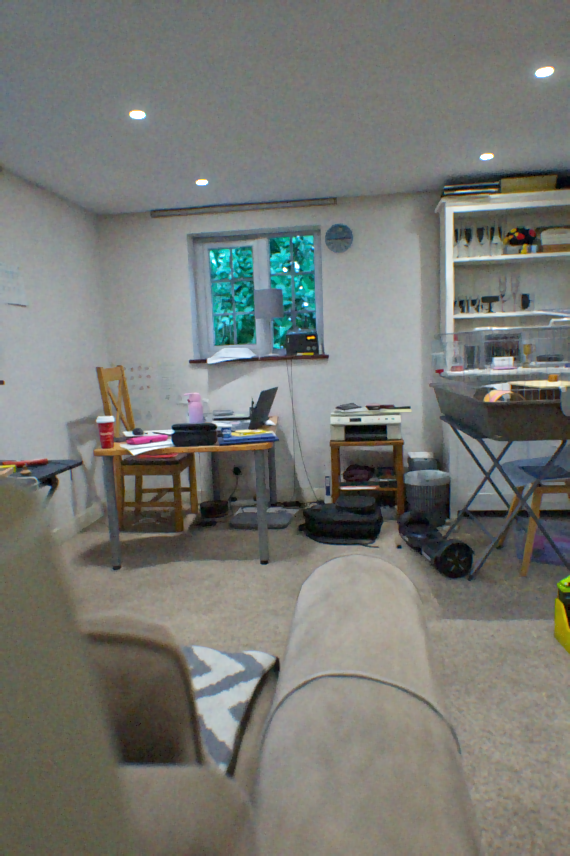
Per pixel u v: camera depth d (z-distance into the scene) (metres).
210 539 3.526
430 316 4.005
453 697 1.864
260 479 3.013
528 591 2.622
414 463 3.807
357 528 3.366
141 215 4.150
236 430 3.382
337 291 4.057
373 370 4.100
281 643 2.249
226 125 2.619
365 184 3.674
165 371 4.282
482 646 2.167
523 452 3.627
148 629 0.532
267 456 4.239
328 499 3.880
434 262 3.954
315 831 0.546
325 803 0.579
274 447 4.153
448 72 2.191
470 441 3.665
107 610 2.603
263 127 2.660
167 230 4.142
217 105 2.401
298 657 0.919
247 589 2.769
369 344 4.080
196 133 2.700
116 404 3.812
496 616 2.397
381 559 1.234
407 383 4.084
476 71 2.192
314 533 3.528
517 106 2.538
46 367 3.469
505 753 1.603
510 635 2.239
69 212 3.793
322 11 1.759
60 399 3.623
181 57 1.999
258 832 0.596
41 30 1.799
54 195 3.609
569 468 3.022
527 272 3.864
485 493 3.692
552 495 3.641
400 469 3.691
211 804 0.415
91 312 4.074
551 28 1.908
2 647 0.137
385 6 1.746
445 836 0.562
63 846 0.146
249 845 0.450
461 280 3.920
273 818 0.592
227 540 3.495
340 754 0.647
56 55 1.952
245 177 3.421
